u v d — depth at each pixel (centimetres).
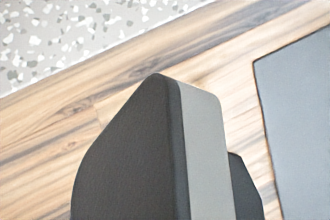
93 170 9.2
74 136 139.4
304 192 170.4
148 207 7.7
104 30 29.8
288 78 155.1
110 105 140.1
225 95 150.6
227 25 144.1
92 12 29.3
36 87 132.2
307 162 167.0
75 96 136.2
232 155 8.7
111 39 30.1
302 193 170.3
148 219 7.6
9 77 28.9
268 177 164.5
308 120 162.2
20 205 140.4
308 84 158.1
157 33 138.3
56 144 138.5
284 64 153.2
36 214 142.7
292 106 158.6
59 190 142.7
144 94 8.6
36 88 132.3
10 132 133.5
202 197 7.4
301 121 161.4
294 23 150.8
